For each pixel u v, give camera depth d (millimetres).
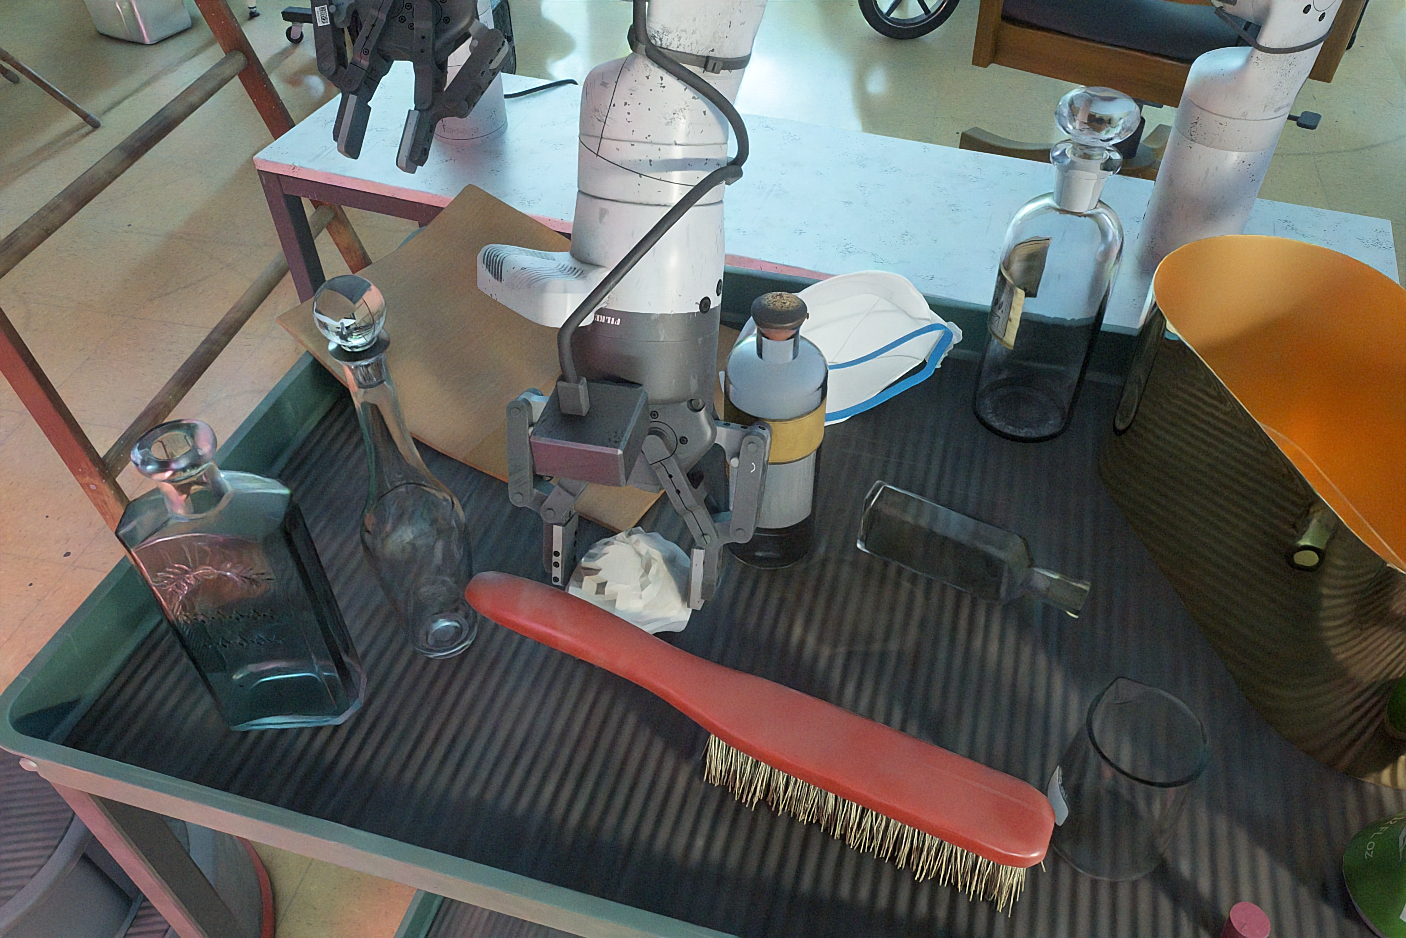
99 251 2364
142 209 2489
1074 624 615
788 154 1257
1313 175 2563
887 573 643
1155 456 628
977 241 1122
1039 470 705
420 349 774
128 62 3063
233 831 524
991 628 614
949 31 3178
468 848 521
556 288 459
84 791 563
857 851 519
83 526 1775
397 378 752
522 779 547
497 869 474
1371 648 494
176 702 582
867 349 760
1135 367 638
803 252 1109
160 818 627
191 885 668
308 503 688
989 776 479
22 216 2471
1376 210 2449
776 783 522
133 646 610
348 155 716
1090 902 500
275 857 1363
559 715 574
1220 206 1005
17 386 1365
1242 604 569
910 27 3109
